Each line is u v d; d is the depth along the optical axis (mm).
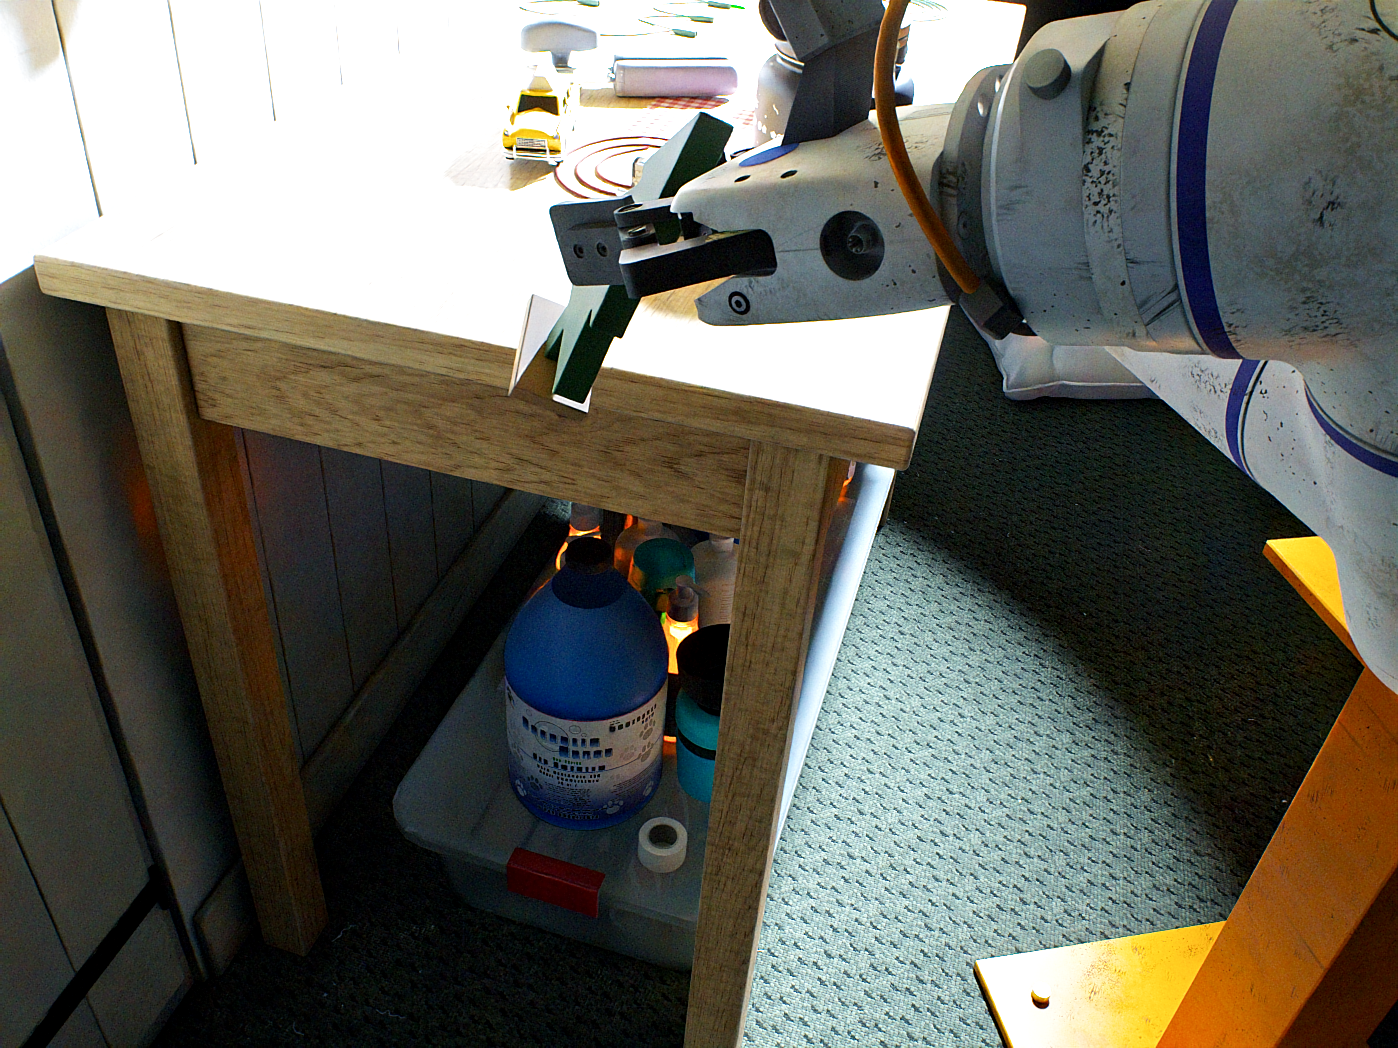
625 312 468
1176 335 319
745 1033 1155
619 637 1034
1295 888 923
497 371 682
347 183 851
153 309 727
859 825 1370
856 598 1697
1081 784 1441
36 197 739
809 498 708
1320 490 373
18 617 790
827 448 650
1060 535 1852
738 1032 1050
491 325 691
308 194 830
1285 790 1452
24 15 697
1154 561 1813
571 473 762
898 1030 1167
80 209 779
